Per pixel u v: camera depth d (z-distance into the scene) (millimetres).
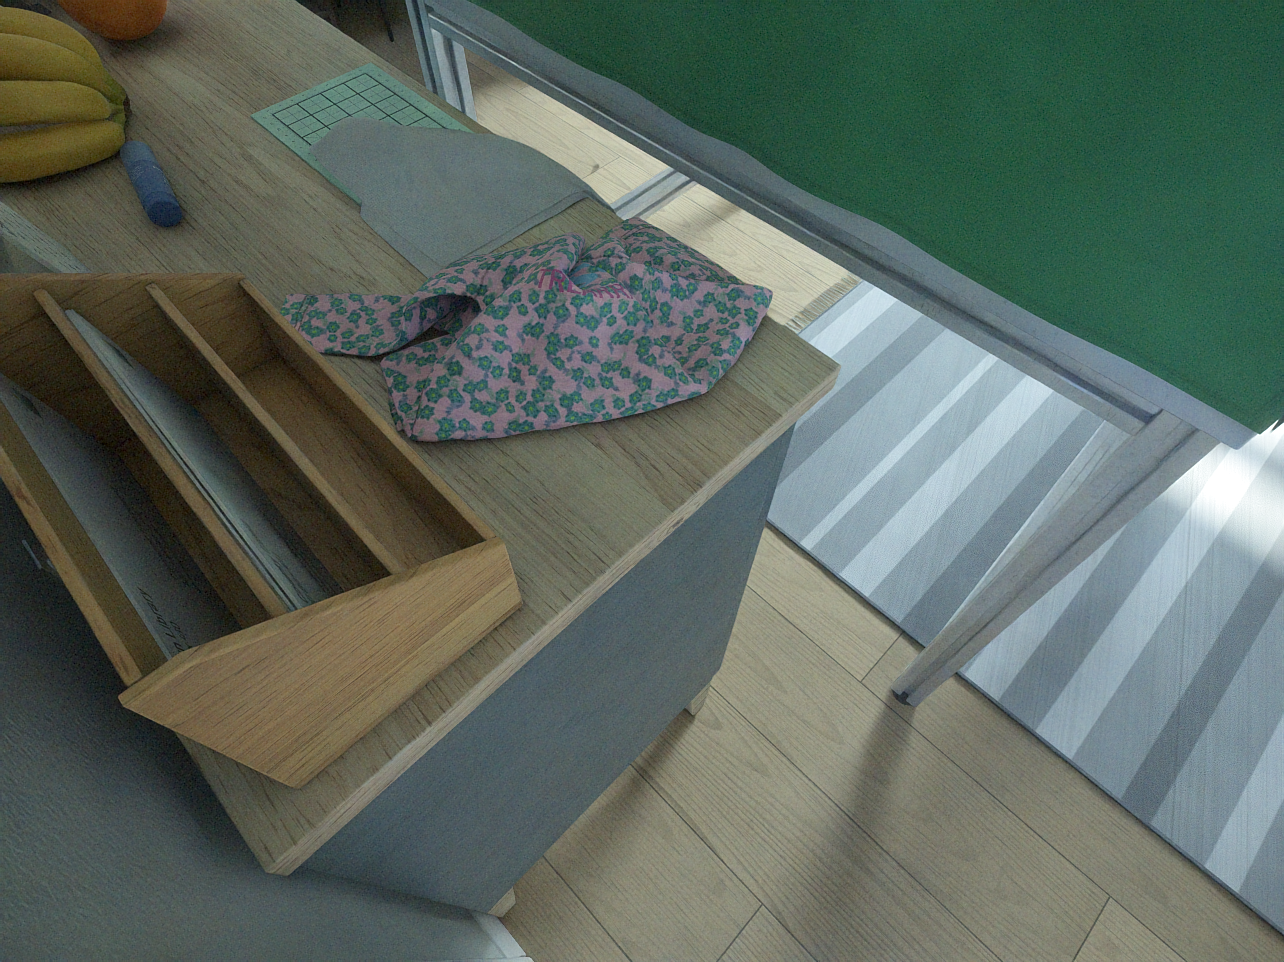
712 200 1887
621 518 458
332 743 364
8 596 380
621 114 821
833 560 1330
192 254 585
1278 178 428
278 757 336
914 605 1284
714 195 1898
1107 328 553
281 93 708
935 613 1276
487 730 494
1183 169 454
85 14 702
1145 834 1096
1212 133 433
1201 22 405
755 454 509
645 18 682
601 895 1047
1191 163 450
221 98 703
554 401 478
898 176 601
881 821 1102
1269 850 1081
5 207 528
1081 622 1270
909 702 1175
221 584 423
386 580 316
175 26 774
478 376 481
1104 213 501
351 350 526
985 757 1154
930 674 1097
